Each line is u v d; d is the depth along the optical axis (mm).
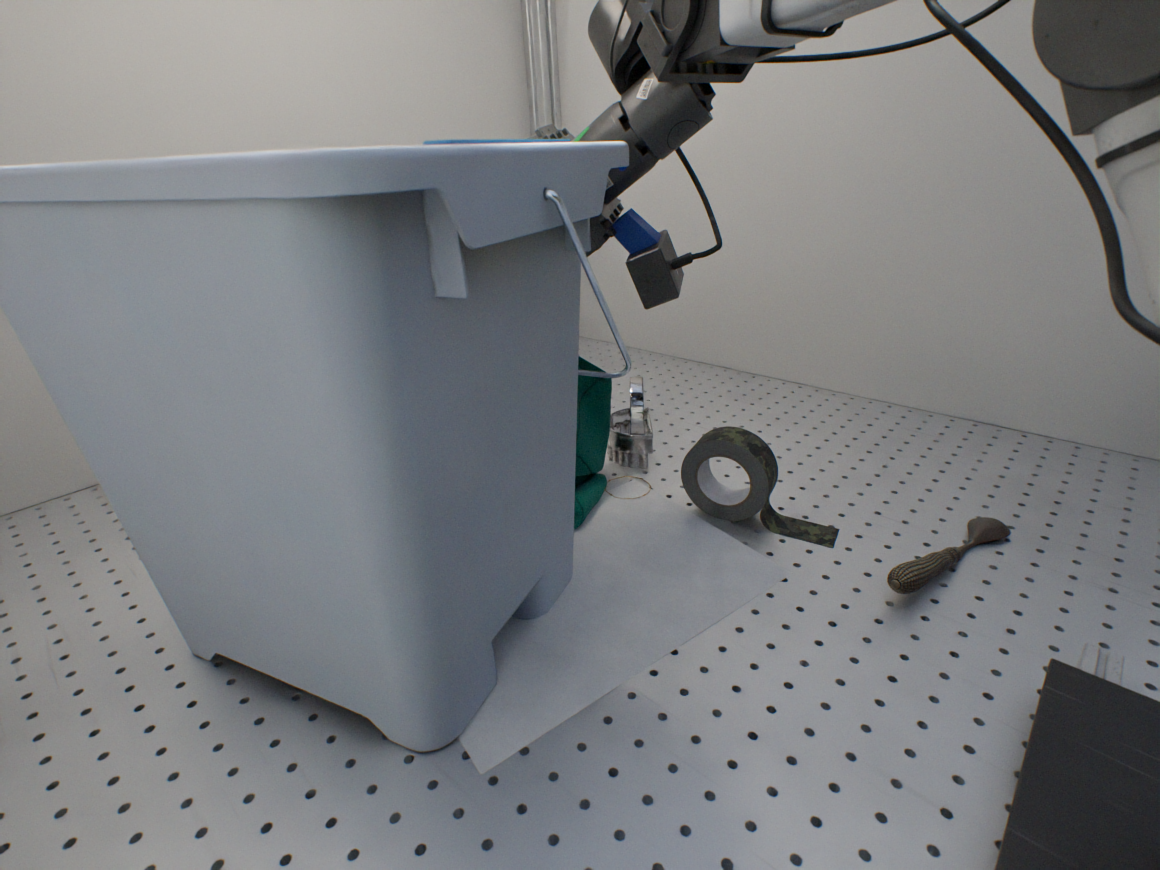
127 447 345
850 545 538
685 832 326
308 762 367
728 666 420
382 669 338
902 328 776
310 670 378
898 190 725
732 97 820
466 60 911
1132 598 464
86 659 454
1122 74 204
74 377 334
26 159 594
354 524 285
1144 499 585
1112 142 220
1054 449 683
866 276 784
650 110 437
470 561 347
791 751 359
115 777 365
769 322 899
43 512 654
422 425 282
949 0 633
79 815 344
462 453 318
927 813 324
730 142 843
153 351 289
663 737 371
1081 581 483
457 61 901
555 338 393
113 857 322
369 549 291
